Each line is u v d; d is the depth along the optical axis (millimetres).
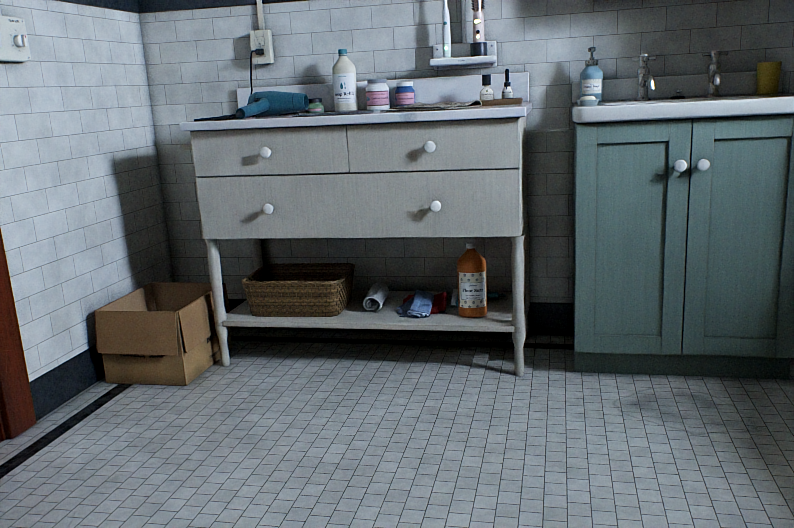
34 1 2242
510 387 2306
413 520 1631
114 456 2000
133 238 2751
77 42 2437
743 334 2211
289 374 2509
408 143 2245
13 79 2156
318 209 2361
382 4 2587
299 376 2486
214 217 2446
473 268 2408
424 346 2707
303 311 2551
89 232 2496
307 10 2648
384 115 2215
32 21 2233
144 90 2823
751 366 2275
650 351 2275
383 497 1728
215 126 2339
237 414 2218
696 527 1556
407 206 2295
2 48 2062
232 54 2748
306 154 2323
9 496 1829
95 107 2529
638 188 2170
